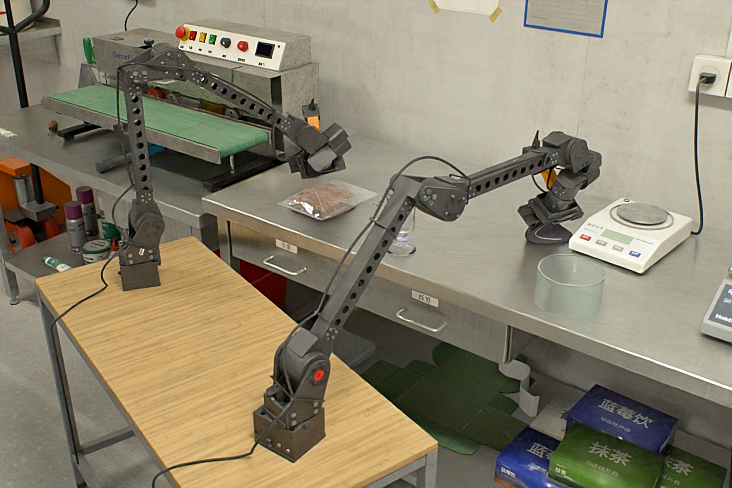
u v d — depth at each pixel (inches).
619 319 62.76
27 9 134.44
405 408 89.89
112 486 89.83
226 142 89.22
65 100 103.24
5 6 118.49
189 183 93.33
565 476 74.29
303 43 94.50
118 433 89.99
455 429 86.72
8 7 118.58
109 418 100.39
